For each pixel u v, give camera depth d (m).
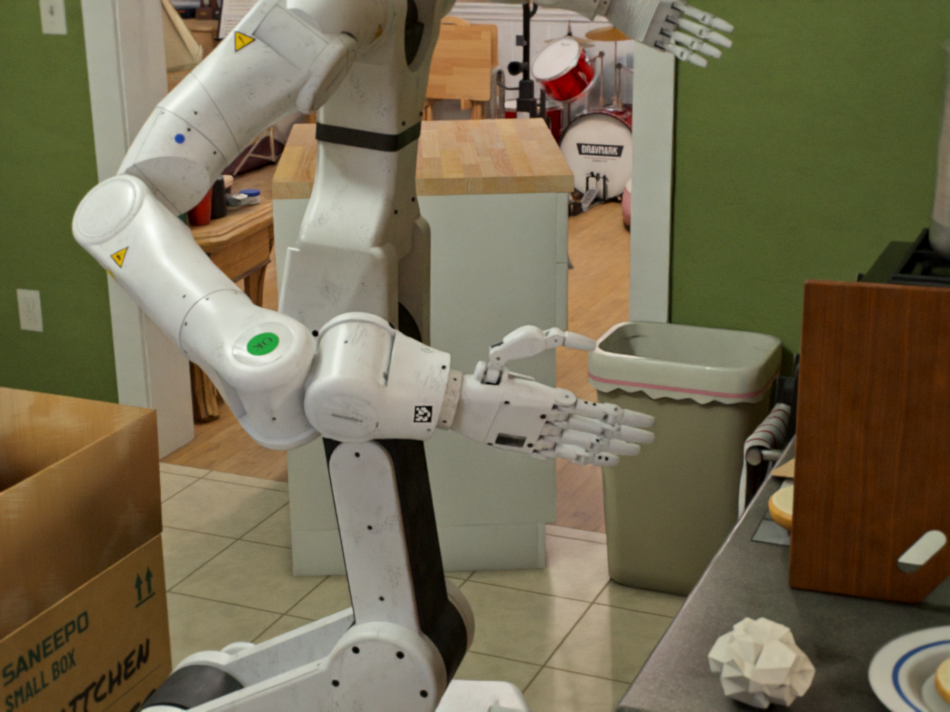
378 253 1.827
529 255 3.378
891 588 1.437
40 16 4.026
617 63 7.354
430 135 3.832
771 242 3.410
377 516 1.971
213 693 2.199
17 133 4.167
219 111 1.571
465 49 7.778
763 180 3.377
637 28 2.223
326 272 1.849
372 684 2.009
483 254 3.373
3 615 2.344
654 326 3.540
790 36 3.265
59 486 2.424
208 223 4.502
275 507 3.982
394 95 1.792
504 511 3.563
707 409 3.275
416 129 1.896
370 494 1.964
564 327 3.431
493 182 3.325
